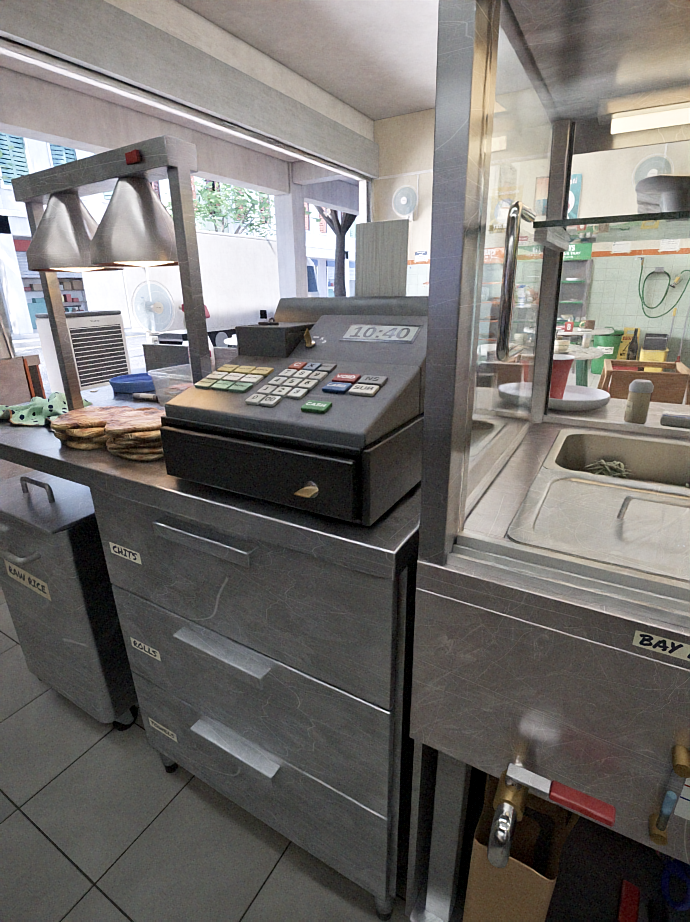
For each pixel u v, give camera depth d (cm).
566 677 46.2
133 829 104.2
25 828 104.2
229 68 441.7
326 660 67.5
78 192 83.9
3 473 217.5
